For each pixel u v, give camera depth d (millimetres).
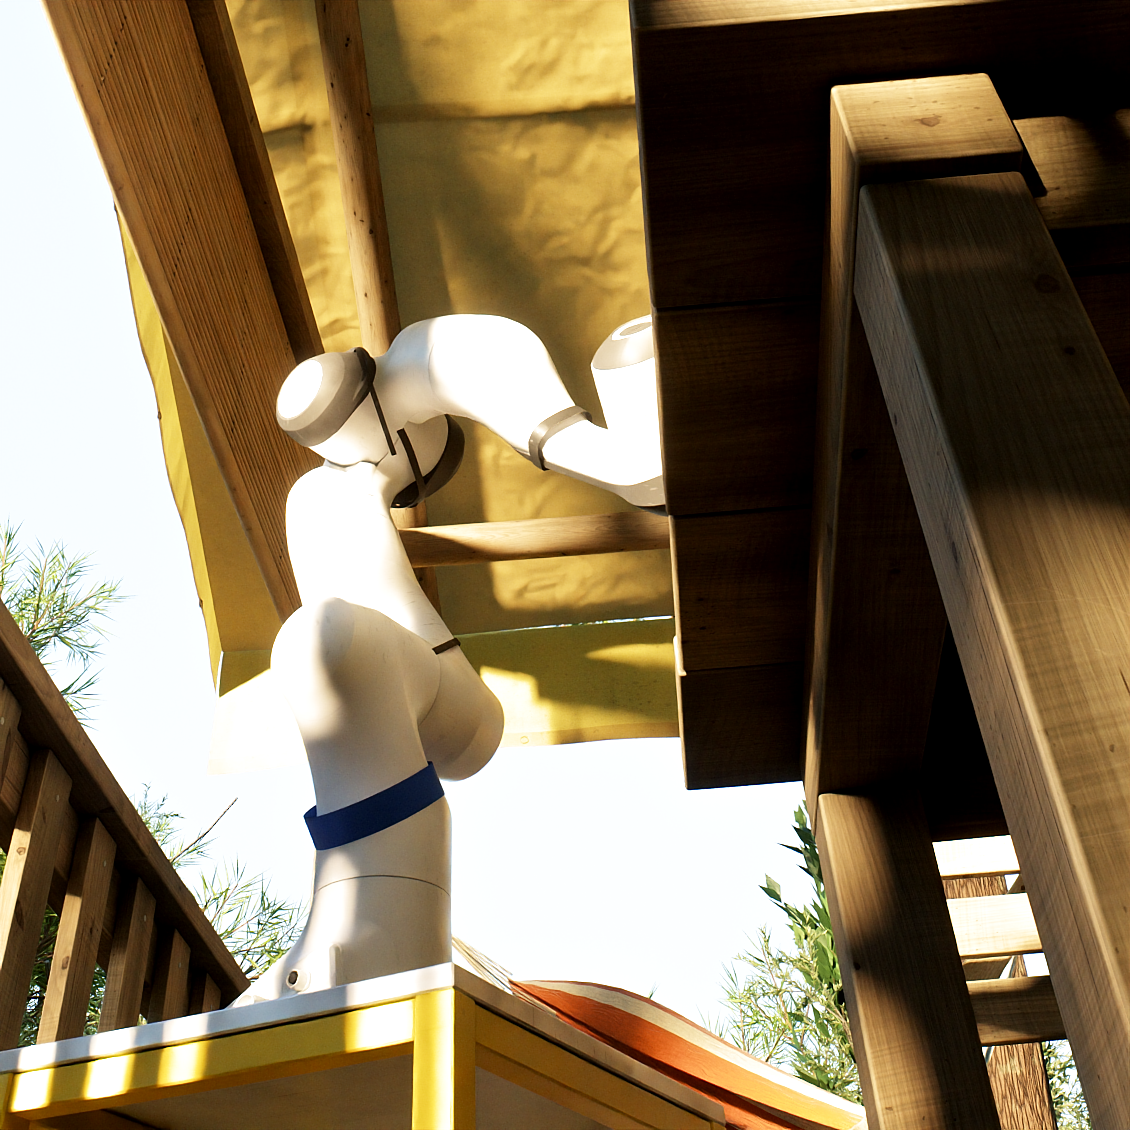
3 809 1265
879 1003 832
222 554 3384
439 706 1244
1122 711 401
